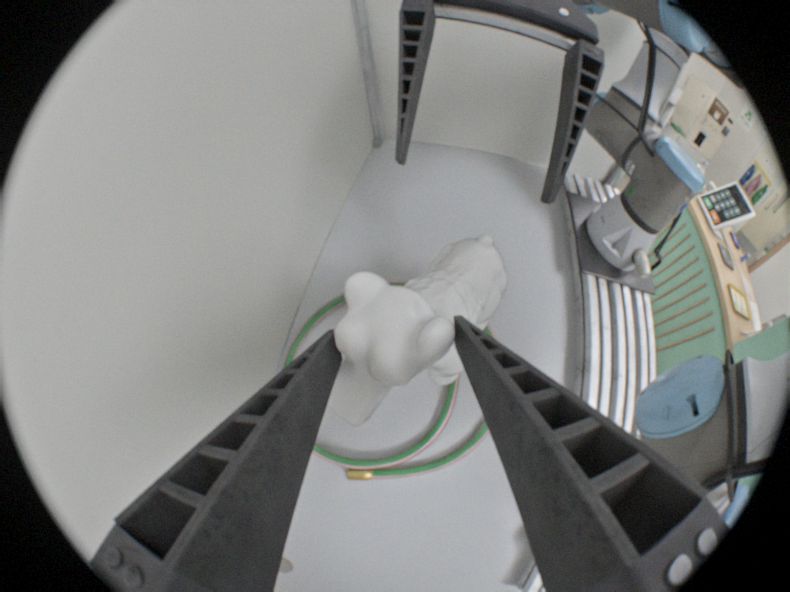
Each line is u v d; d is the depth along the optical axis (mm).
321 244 398
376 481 261
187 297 166
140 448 107
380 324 88
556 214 399
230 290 219
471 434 276
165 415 141
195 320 178
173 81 83
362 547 220
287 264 314
